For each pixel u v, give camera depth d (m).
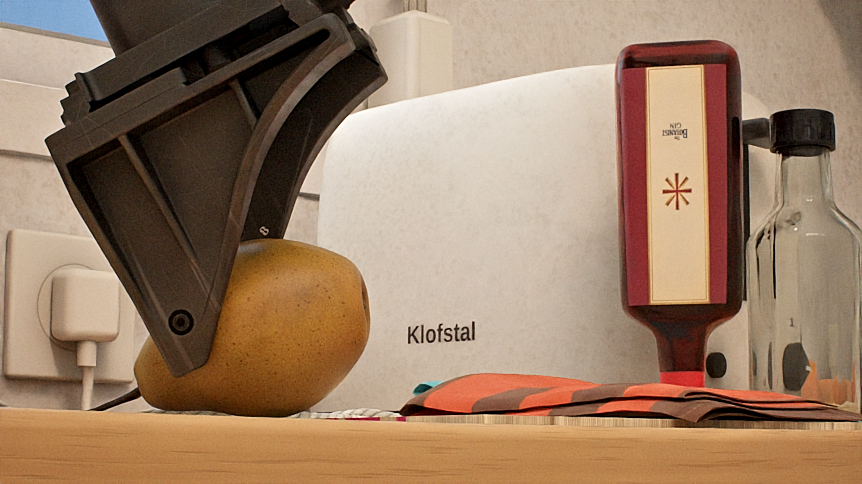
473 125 0.853
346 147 0.926
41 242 0.902
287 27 0.550
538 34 1.209
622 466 0.406
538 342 0.803
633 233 0.707
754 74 1.391
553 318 0.799
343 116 0.592
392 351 0.873
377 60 0.583
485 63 1.168
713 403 0.499
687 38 1.332
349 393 0.895
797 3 1.448
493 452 0.377
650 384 0.525
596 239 0.790
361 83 0.581
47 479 0.298
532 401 0.535
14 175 0.905
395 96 1.058
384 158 0.897
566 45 1.229
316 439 0.342
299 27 0.491
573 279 0.794
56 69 0.985
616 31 1.271
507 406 0.541
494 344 0.822
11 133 0.901
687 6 1.336
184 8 0.523
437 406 0.560
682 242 0.700
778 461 0.451
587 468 0.398
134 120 0.494
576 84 0.814
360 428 0.351
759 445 0.446
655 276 0.701
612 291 0.783
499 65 1.178
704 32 1.348
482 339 0.828
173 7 0.523
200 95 0.497
